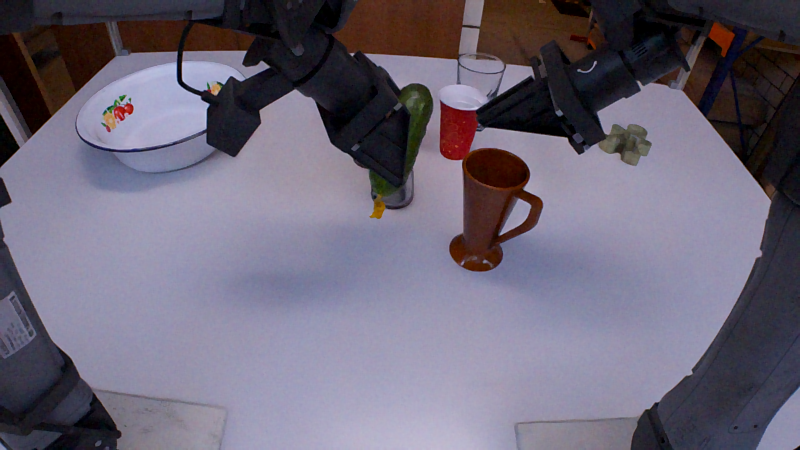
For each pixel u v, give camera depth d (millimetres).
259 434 440
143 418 427
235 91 414
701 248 678
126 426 418
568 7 4229
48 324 500
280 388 479
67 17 198
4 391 229
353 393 483
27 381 240
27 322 230
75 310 519
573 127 450
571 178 778
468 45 1257
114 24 987
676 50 373
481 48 3268
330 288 581
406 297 579
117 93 762
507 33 3540
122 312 526
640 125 936
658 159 848
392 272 606
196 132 657
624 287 612
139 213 650
